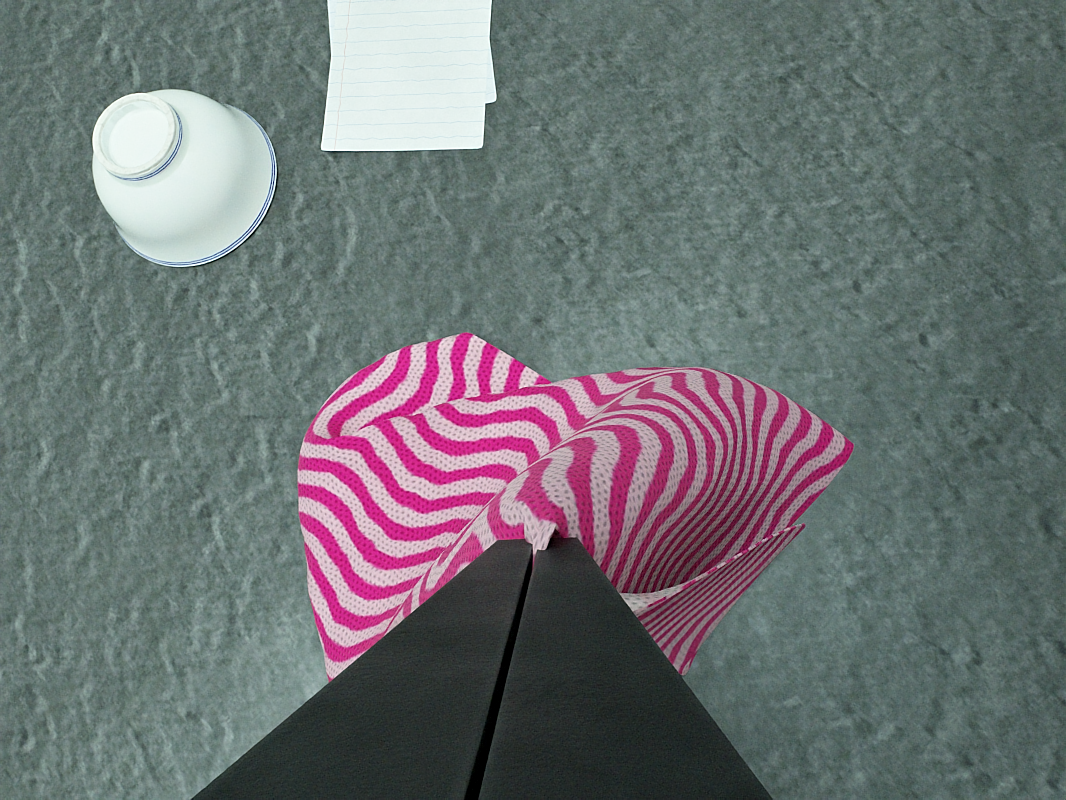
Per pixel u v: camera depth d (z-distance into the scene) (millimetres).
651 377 286
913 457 308
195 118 340
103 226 377
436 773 53
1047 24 334
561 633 82
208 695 327
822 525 308
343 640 307
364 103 370
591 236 343
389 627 242
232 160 346
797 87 344
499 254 347
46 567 348
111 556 345
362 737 59
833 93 341
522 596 104
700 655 305
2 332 373
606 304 337
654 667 72
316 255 359
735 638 304
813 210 333
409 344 345
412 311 348
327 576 317
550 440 304
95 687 334
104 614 340
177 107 340
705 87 350
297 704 322
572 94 358
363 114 369
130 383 359
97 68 395
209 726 325
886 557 303
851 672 297
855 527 306
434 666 74
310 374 348
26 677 339
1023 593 294
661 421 208
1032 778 282
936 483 305
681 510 200
